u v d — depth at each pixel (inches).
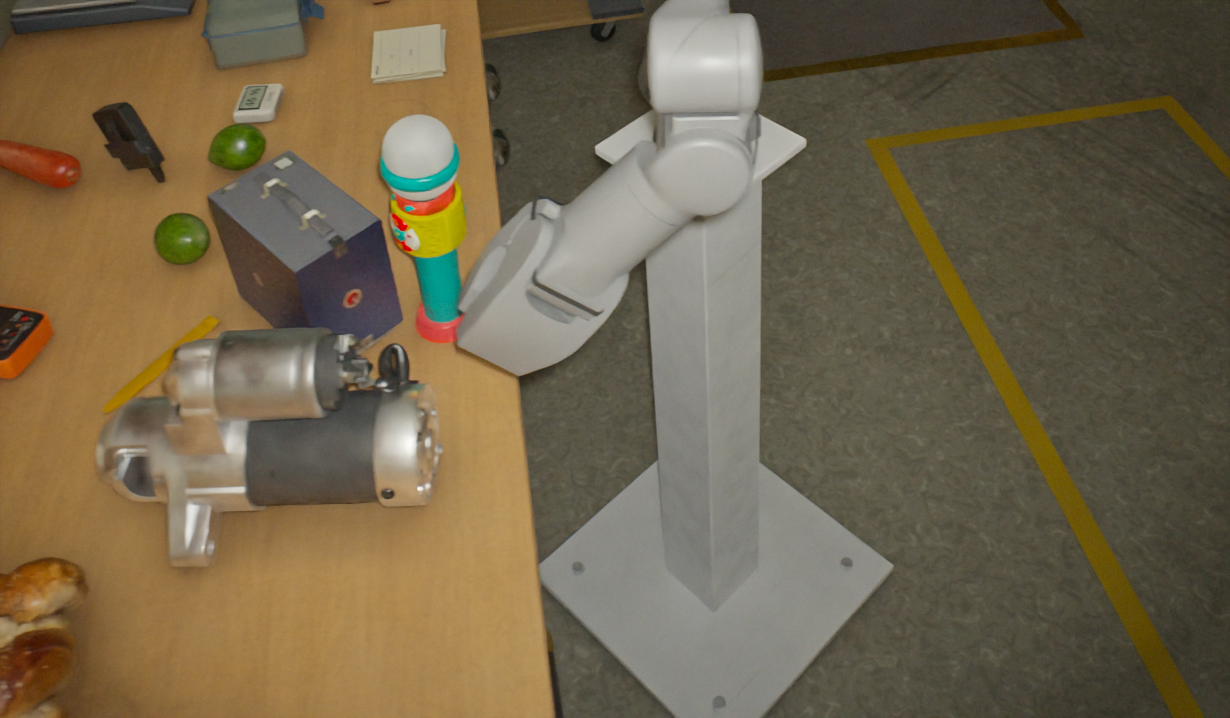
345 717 32.21
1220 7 117.80
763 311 87.89
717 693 64.40
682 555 68.05
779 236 94.43
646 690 65.24
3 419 41.50
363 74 58.02
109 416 41.33
